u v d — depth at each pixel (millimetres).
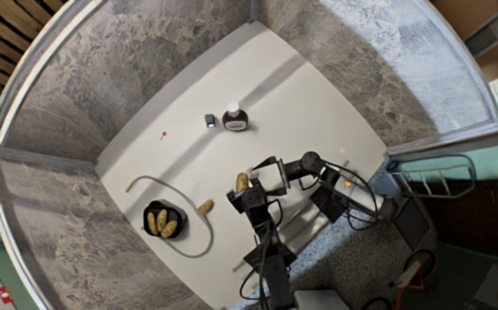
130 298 579
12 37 478
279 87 1073
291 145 1042
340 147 1041
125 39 619
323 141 1044
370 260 1730
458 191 1163
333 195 939
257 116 1056
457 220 1304
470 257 1106
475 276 870
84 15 280
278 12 923
